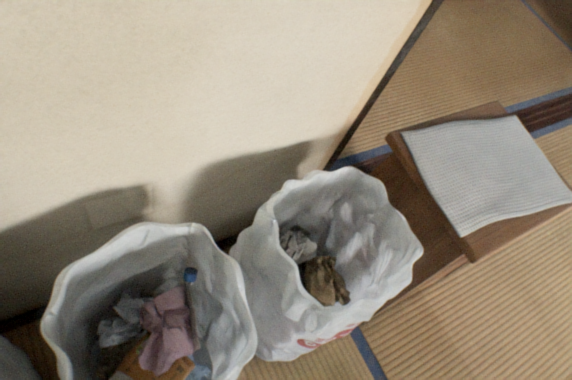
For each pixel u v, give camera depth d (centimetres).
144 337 71.9
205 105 51.0
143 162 55.2
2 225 52.2
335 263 89.5
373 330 101.9
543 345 114.1
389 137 73.6
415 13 55.6
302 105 62.4
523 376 107.4
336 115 71.0
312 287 86.5
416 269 81.0
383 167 81.5
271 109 59.2
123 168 54.2
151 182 60.7
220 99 51.4
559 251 134.7
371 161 130.9
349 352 97.3
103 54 37.2
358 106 72.1
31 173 46.4
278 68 51.6
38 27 32.1
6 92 35.8
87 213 59.6
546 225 139.2
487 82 173.4
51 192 51.2
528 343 113.1
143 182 59.6
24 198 49.7
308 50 51.3
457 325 109.5
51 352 80.0
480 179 73.8
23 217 52.9
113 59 38.2
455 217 67.1
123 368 73.7
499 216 70.2
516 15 213.1
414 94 154.9
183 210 74.6
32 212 52.9
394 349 100.9
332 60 55.8
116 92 42.0
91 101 41.4
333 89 62.7
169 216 74.0
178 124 51.7
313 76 57.0
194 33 40.2
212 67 45.6
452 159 74.3
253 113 57.8
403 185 78.2
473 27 193.8
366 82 65.9
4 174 44.4
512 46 195.3
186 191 68.7
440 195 68.7
